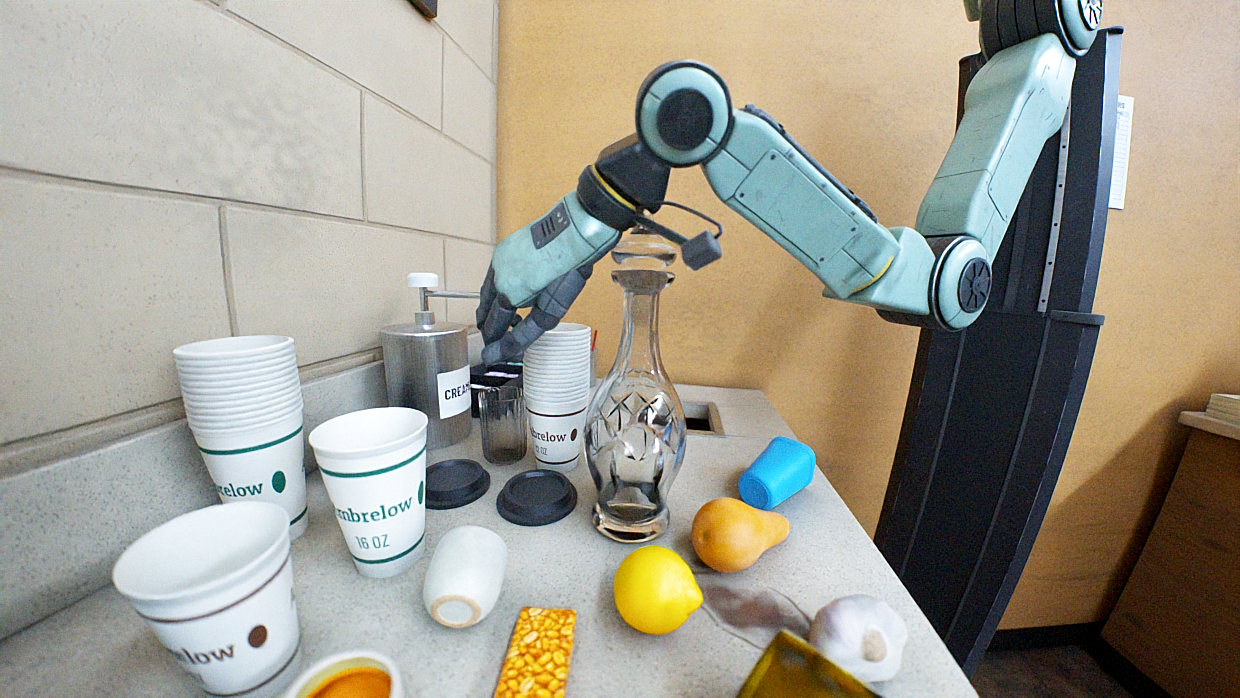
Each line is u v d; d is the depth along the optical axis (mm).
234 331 357
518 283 311
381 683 173
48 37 189
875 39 736
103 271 238
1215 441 661
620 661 238
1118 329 755
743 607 285
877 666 206
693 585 254
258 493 290
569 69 843
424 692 205
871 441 904
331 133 453
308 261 442
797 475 425
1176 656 671
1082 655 875
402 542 296
